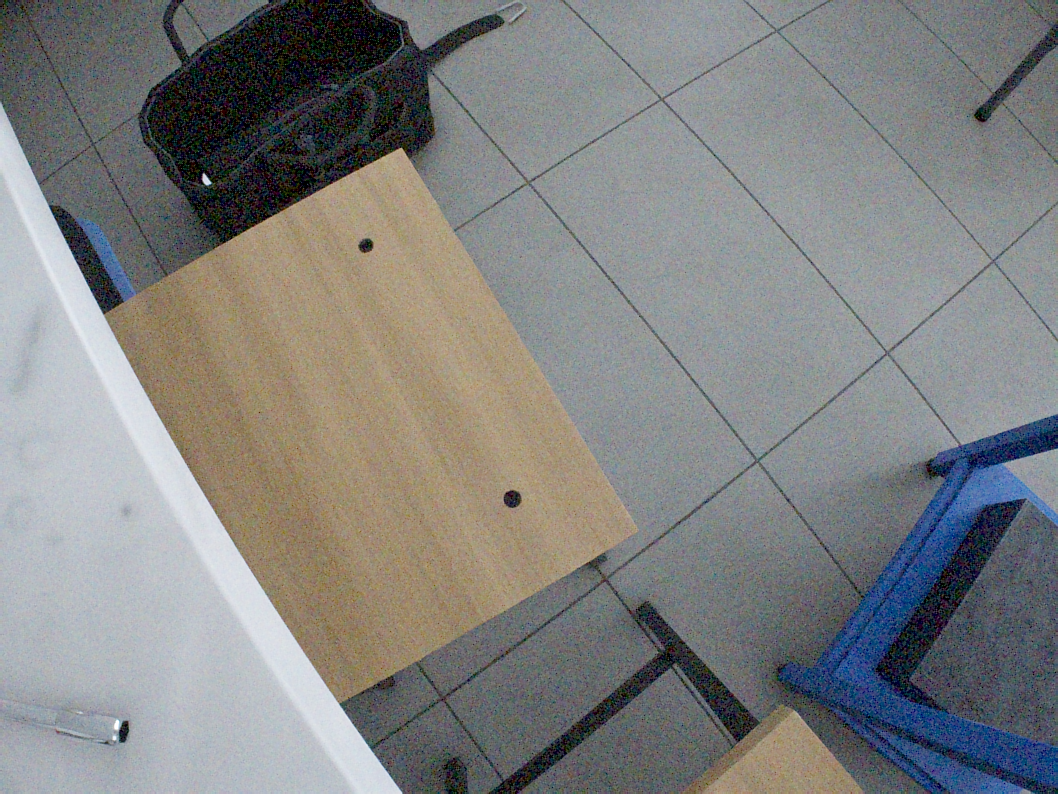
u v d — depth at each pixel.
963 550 0.933
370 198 0.527
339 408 0.490
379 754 1.037
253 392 0.493
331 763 0.194
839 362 1.174
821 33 1.334
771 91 1.299
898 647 0.903
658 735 1.041
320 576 0.463
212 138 1.204
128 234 1.242
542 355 1.180
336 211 0.524
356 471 0.480
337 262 0.515
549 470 0.479
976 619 0.834
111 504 0.212
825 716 1.042
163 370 0.497
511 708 1.053
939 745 0.582
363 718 1.050
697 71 1.309
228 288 0.511
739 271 1.212
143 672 0.200
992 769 0.507
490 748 1.039
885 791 1.011
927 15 1.351
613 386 1.167
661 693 1.055
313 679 0.221
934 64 1.320
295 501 0.475
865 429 1.147
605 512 0.472
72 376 0.222
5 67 1.348
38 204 0.258
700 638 1.074
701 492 1.126
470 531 0.470
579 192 1.249
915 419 1.150
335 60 1.267
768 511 1.118
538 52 1.321
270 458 0.482
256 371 0.496
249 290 0.511
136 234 1.242
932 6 1.357
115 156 1.283
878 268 1.213
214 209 1.028
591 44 1.325
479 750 1.039
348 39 1.240
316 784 0.193
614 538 0.468
